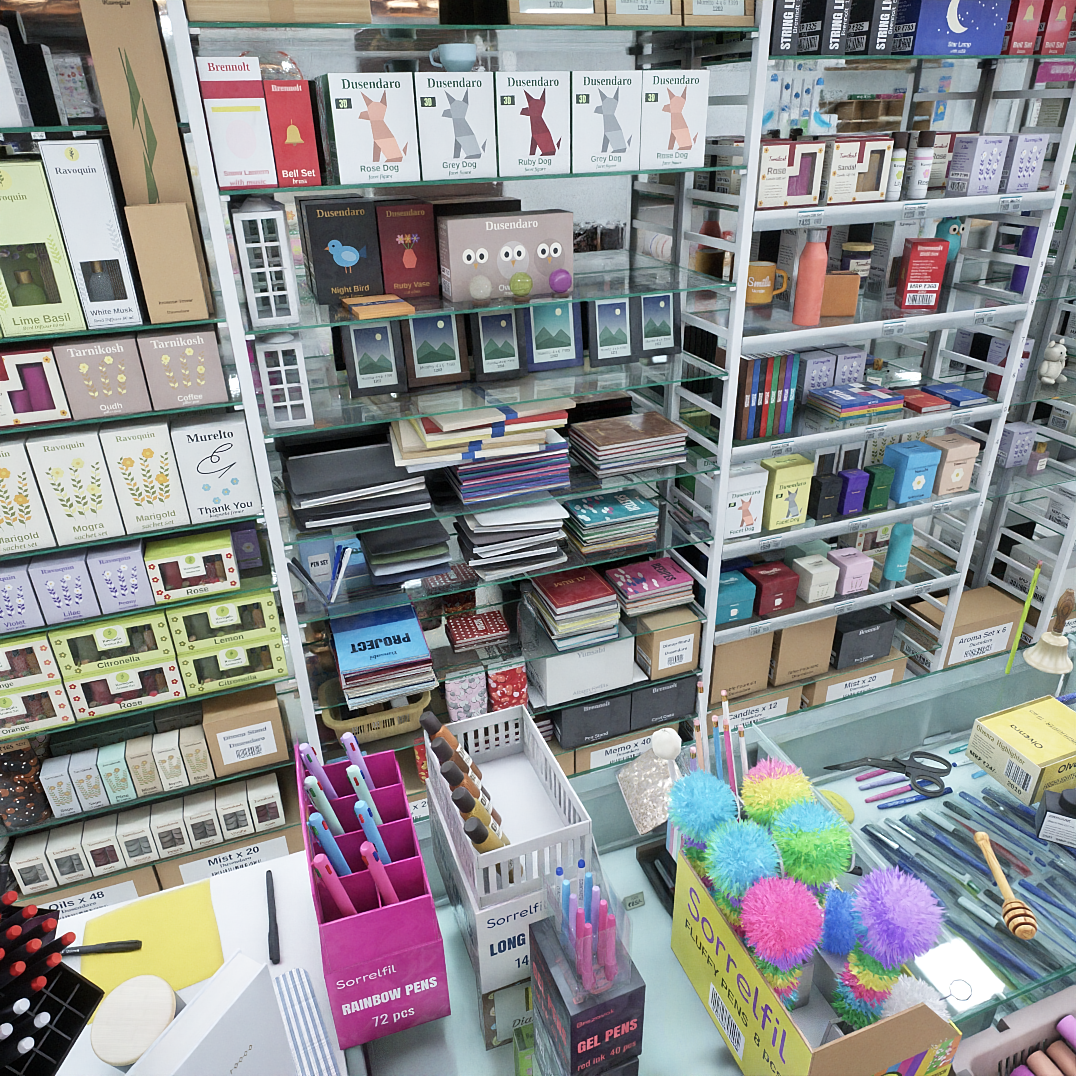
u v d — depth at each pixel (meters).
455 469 1.912
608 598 2.161
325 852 0.923
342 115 1.475
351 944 0.872
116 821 1.991
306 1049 0.943
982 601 2.930
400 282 1.801
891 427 2.242
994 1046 0.952
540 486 1.990
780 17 1.686
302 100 1.447
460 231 1.705
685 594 2.350
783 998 0.847
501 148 1.595
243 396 1.615
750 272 2.068
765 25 1.660
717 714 2.531
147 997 0.892
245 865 2.145
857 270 2.157
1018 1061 0.976
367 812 0.913
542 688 2.265
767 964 0.823
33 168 1.355
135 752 1.888
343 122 1.481
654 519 2.158
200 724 1.970
